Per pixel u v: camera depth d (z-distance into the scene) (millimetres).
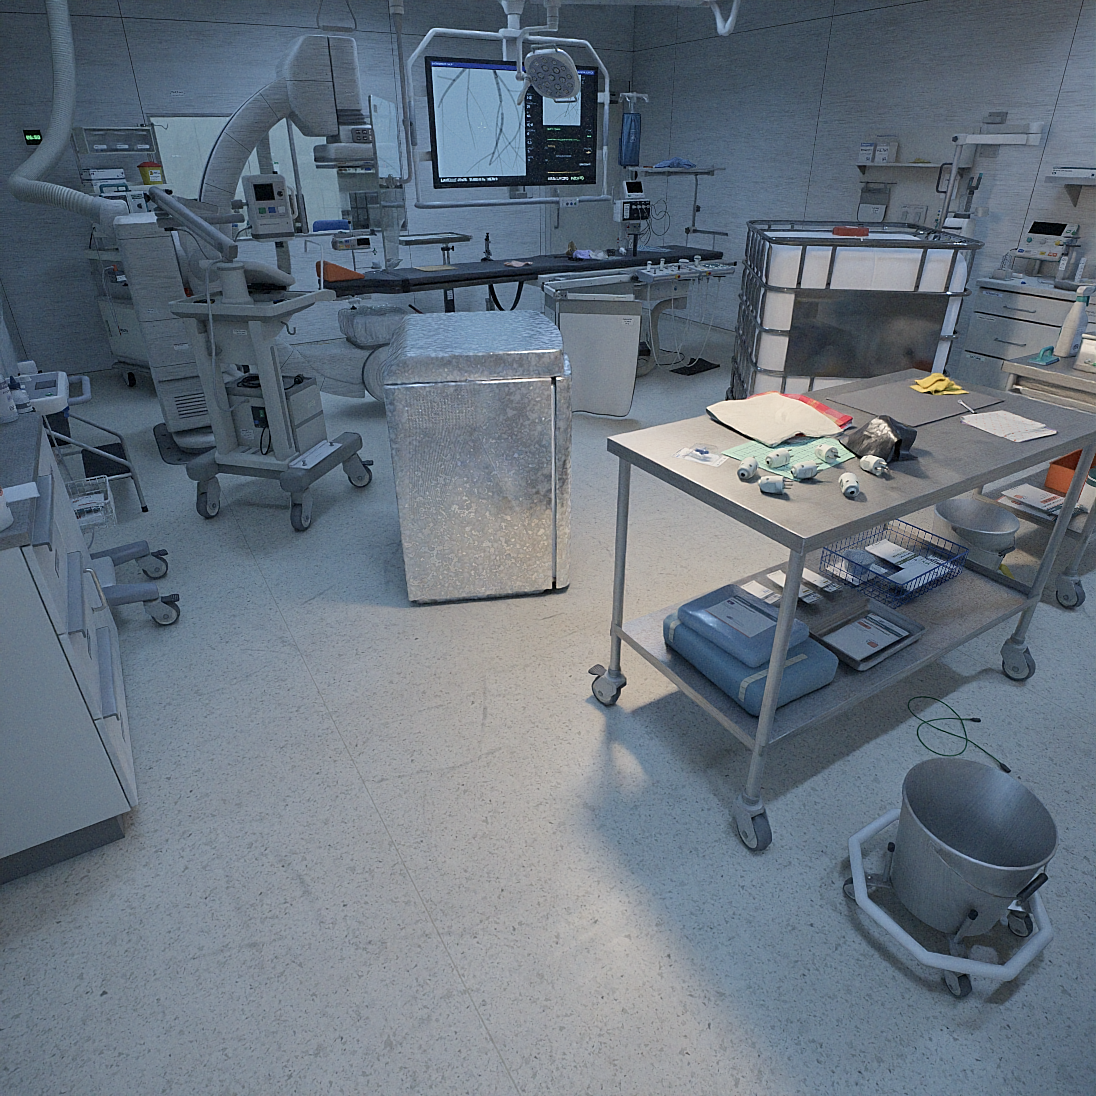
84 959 1531
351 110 3940
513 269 4753
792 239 3411
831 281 3497
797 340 3621
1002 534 2516
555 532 2695
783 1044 1381
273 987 1484
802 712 1790
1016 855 1511
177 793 1946
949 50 4512
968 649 2496
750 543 3191
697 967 1520
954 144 4235
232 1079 1329
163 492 3715
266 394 3116
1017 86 4241
